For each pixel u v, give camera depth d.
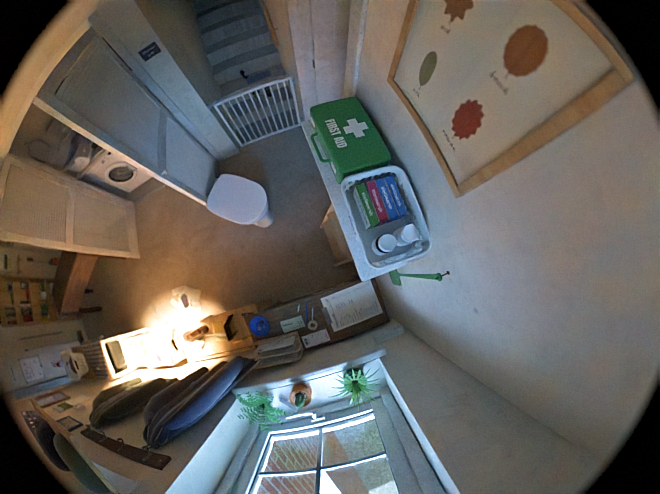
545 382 0.184
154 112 0.995
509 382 0.284
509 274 0.269
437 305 0.584
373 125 0.512
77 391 0.713
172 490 0.191
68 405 0.419
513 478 0.099
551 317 0.185
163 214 2.072
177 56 0.841
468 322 0.429
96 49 0.295
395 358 0.751
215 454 0.433
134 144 0.784
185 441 0.427
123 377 1.229
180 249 2.025
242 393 0.791
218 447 0.469
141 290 1.975
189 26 1.016
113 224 1.660
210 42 1.480
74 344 1.556
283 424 0.721
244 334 1.495
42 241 0.671
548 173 0.151
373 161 0.499
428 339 0.733
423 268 0.613
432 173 0.402
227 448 0.502
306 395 0.737
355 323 1.159
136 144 0.808
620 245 0.070
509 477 0.107
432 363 0.606
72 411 0.379
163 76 0.866
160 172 1.018
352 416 0.686
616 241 0.075
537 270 0.207
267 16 1.052
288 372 0.942
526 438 0.161
